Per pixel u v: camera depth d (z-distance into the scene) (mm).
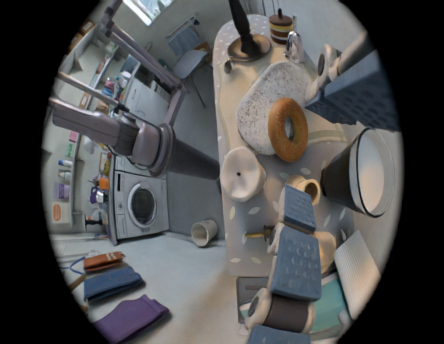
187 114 1587
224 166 195
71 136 428
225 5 877
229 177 193
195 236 1044
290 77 194
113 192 792
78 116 84
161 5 659
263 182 225
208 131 1386
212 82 1488
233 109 282
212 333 177
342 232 124
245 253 225
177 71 1164
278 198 216
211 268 627
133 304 173
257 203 232
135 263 516
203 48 1469
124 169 938
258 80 239
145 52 200
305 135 176
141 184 1103
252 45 263
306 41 293
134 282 308
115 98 1032
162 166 344
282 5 281
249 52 281
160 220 1324
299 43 166
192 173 523
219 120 296
